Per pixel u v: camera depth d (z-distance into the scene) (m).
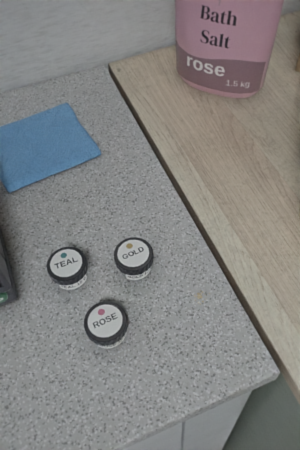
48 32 0.747
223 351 0.501
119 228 0.604
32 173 0.654
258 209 0.615
